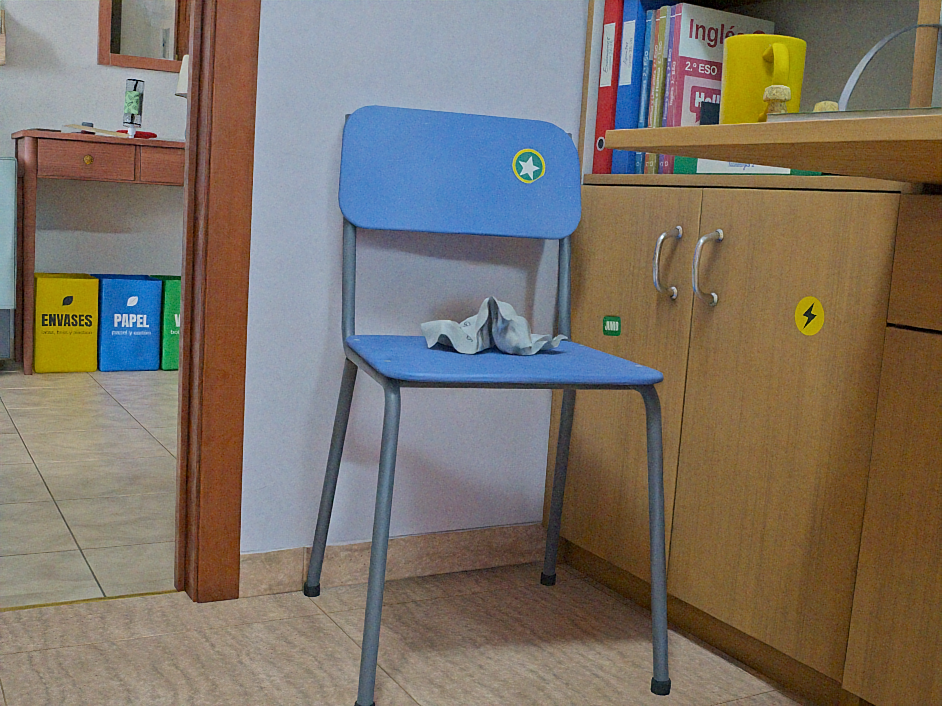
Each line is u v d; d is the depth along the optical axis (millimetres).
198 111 1658
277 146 1676
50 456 2578
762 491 1512
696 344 1632
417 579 1900
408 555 1897
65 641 1534
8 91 3804
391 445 1362
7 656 1469
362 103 1735
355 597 1793
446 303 1866
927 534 1258
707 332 1610
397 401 1367
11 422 2912
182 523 1746
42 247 3944
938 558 1244
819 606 1419
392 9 1735
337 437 1682
